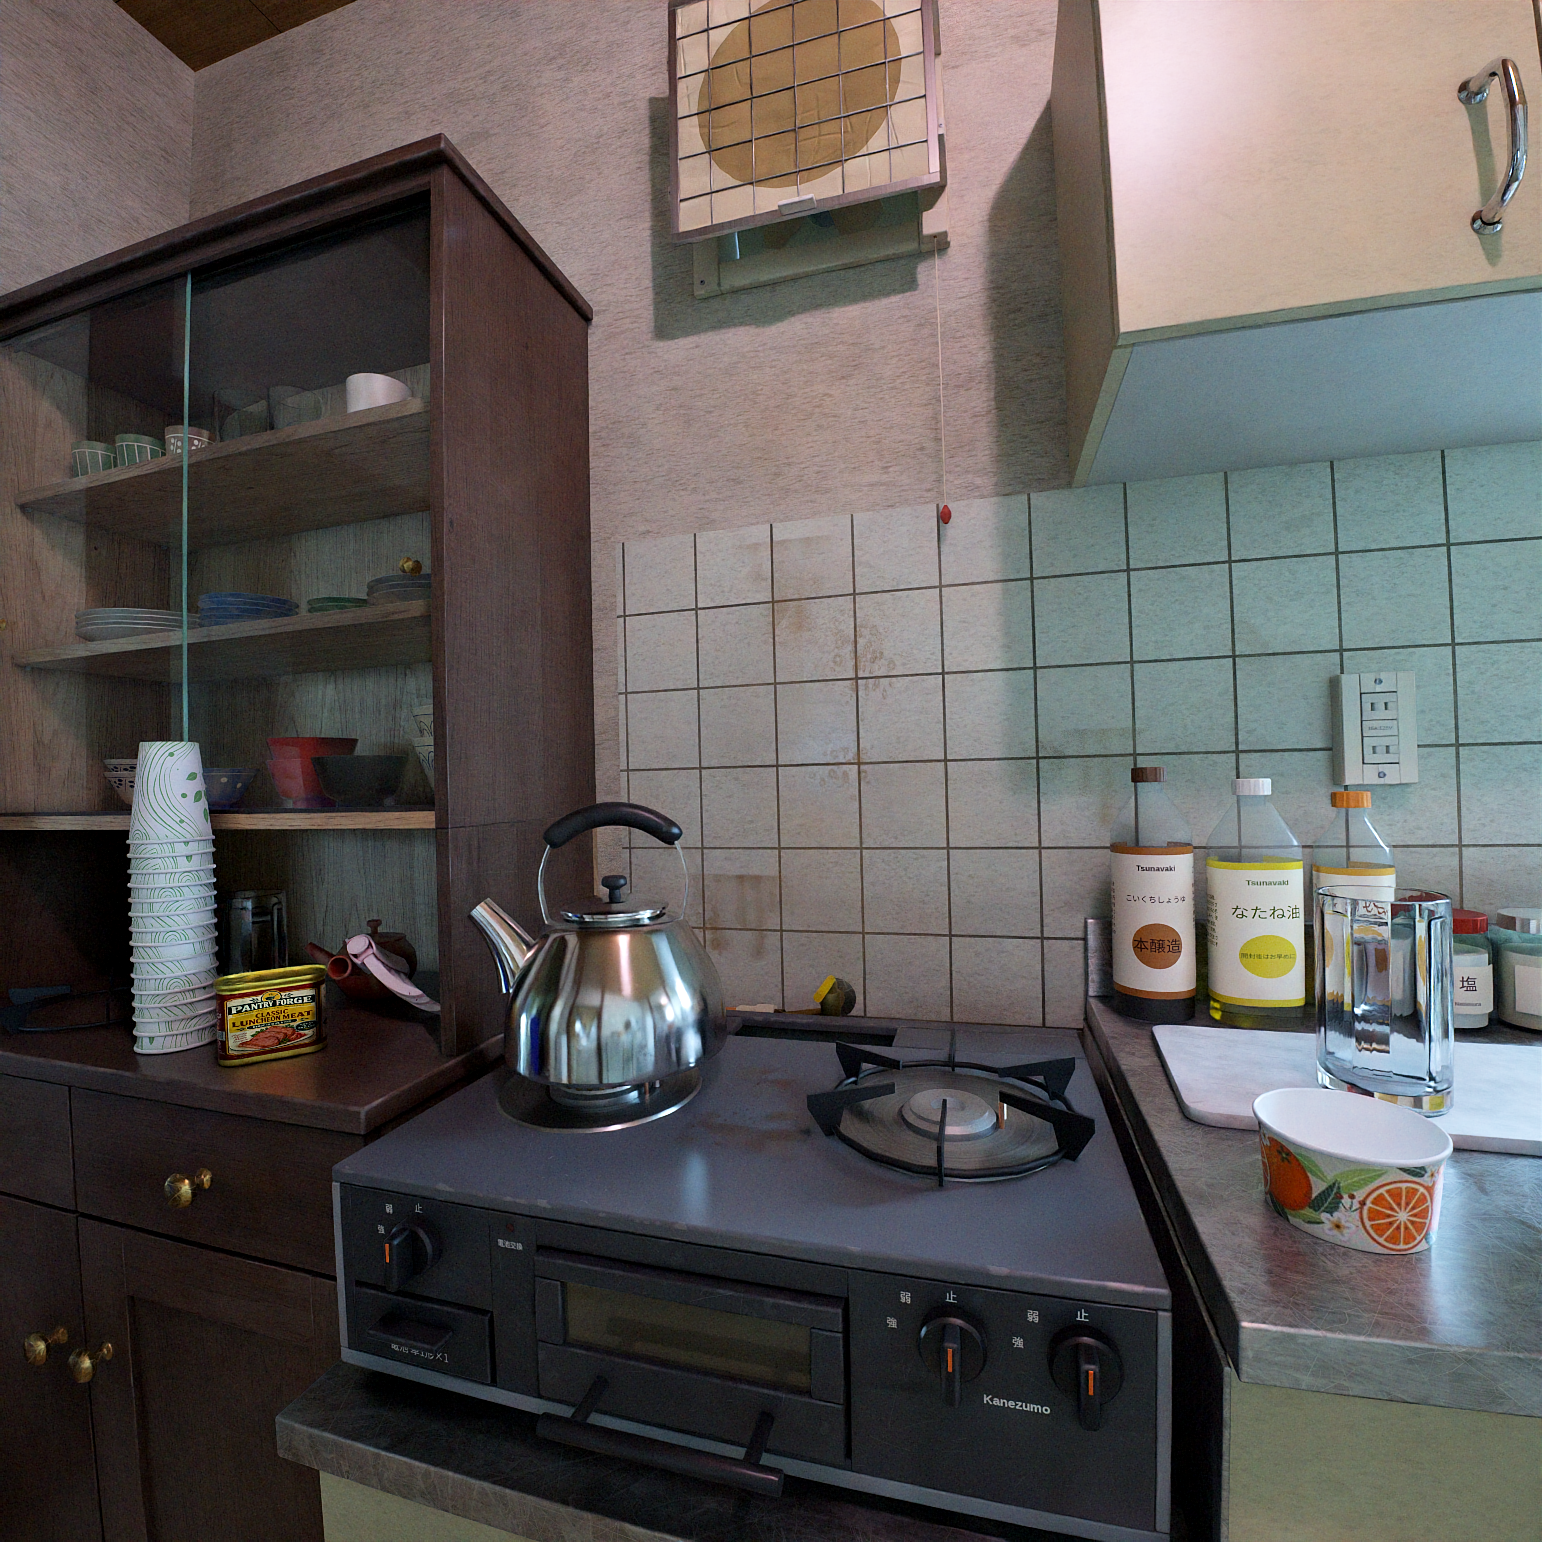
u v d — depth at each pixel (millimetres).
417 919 1104
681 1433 451
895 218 1031
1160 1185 490
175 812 771
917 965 911
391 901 1118
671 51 897
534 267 913
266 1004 735
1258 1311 338
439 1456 462
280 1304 658
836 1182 494
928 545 908
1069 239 778
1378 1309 333
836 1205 467
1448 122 496
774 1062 713
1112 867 778
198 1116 685
